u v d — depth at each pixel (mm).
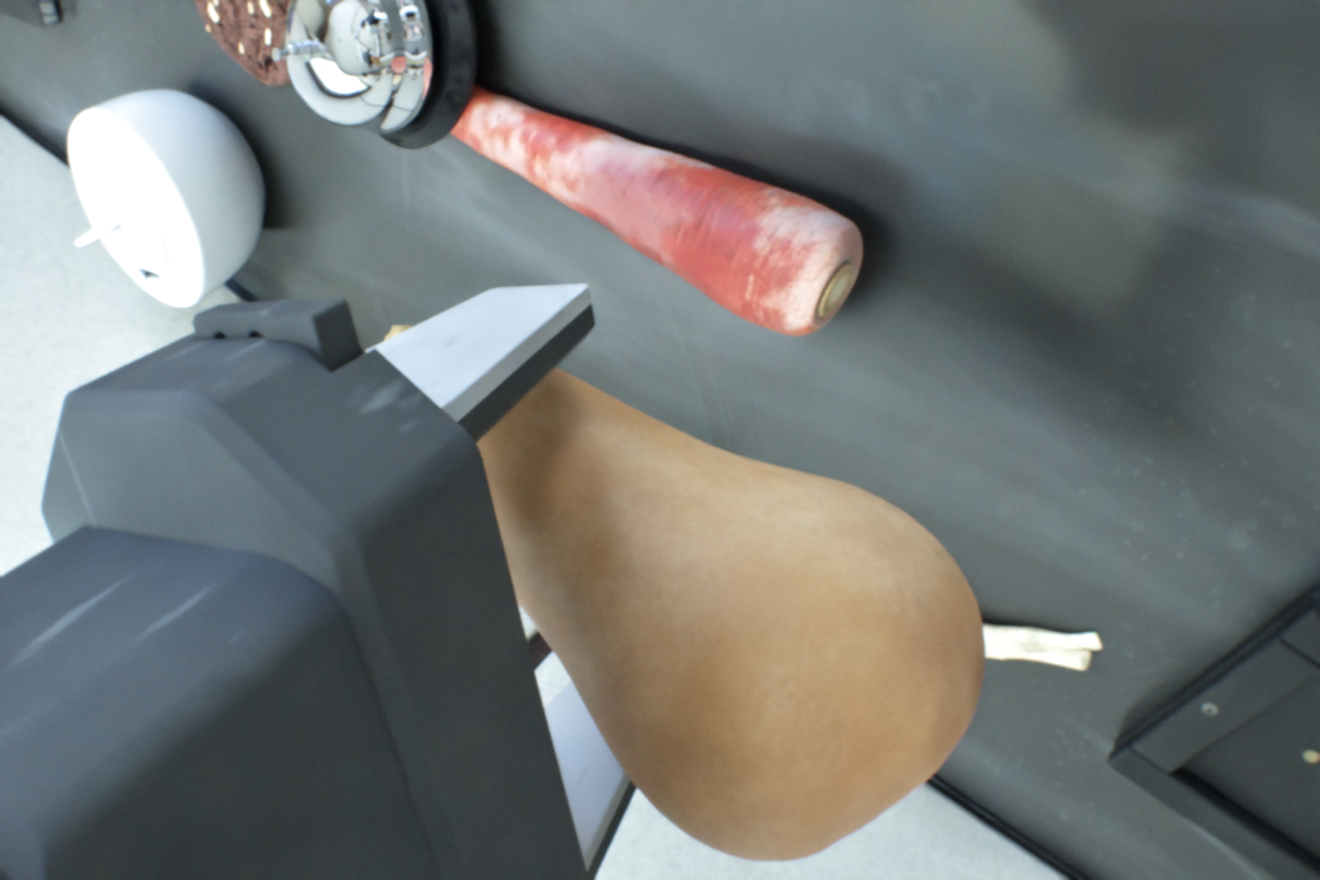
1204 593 318
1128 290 278
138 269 507
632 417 173
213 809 82
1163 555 320
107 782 74
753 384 393
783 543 149
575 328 164
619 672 153
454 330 158
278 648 91
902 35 277
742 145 333
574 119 370
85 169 478
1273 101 225
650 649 150
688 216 318
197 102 485
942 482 363
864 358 353
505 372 141
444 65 358
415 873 107
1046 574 357
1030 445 330
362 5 337
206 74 495
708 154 343
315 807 94
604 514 158
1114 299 283
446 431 111
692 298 386
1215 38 225
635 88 345
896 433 363
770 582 145
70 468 112
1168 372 284
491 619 115
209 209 472
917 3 268
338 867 96
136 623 90
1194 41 229
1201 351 274
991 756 433
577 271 416
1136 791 389
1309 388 258
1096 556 338
